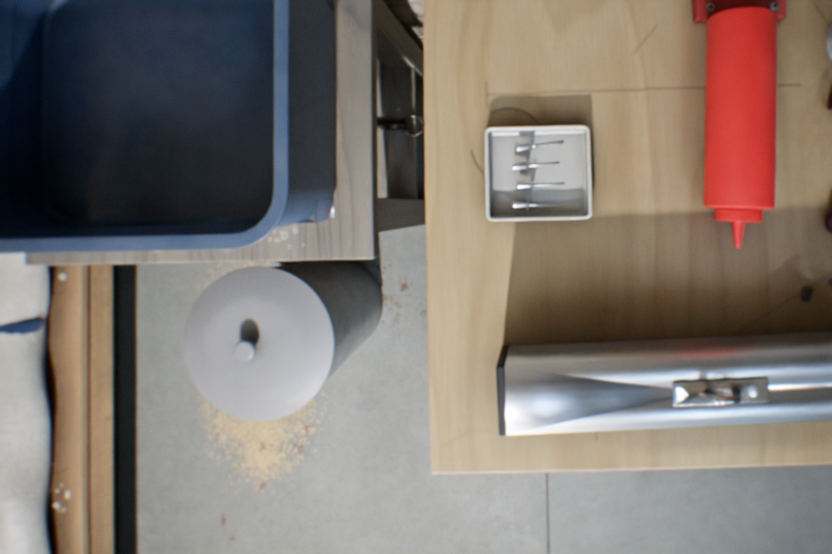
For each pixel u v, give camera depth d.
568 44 0.447
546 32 0.448
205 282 1.238
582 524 1.215
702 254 0.441
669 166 0.443
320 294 0.902
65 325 0.991
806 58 0.446
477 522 1.216
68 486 0.980
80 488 0.980
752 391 0.378
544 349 0.423
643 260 0.441
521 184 0.432
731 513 1.214
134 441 1.225
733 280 0.440
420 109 1.251
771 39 0.395
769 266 0.440
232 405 0.864
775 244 0.441
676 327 0.439
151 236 0.533
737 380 0.380
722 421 0.380
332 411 1.226
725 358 0.382
